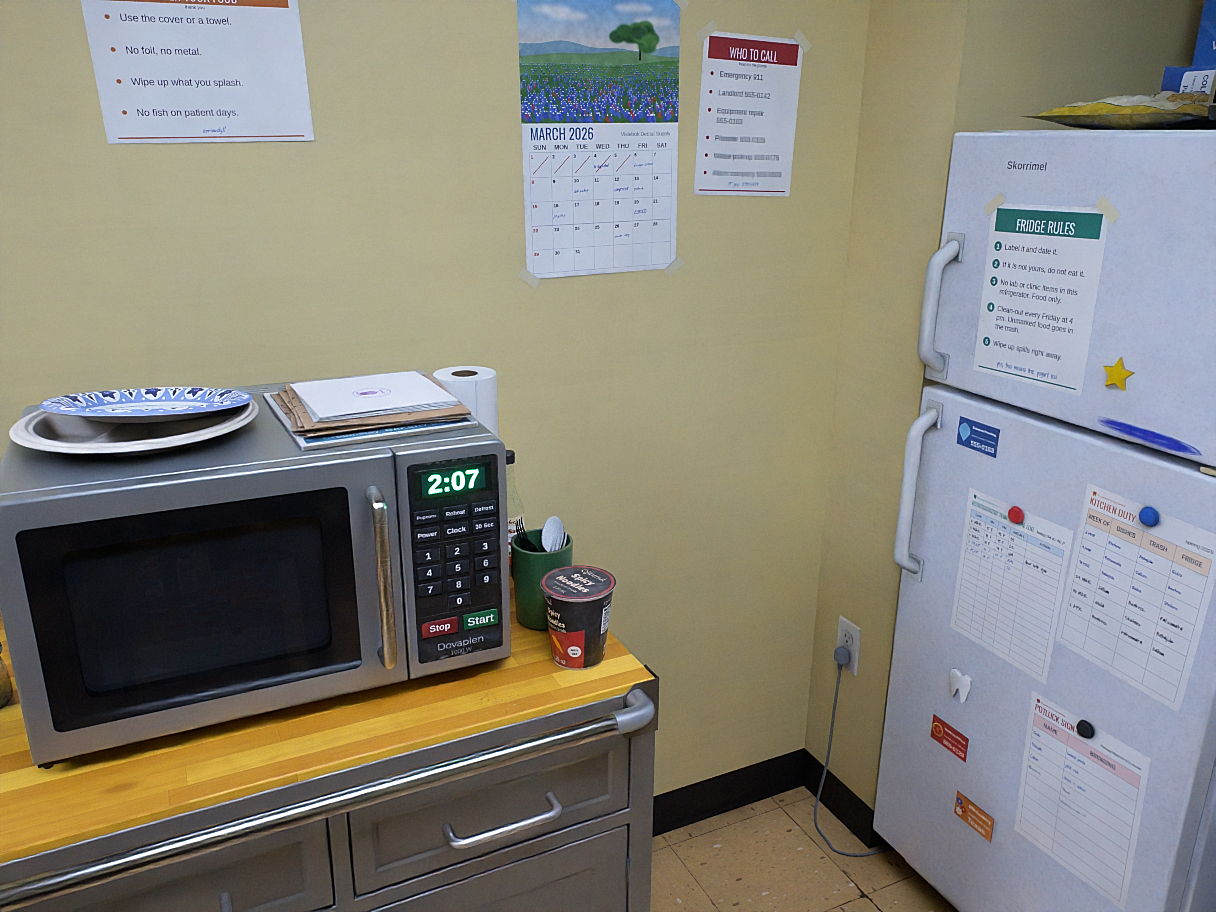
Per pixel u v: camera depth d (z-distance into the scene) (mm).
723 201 1807
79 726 992
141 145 1366
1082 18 1737
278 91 1421
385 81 1483
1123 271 1385
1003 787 1727
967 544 1724
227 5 1362
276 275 1495
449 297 1627
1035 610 1607
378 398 1173
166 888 988
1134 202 1357
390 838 1091
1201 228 1278
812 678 2284
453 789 1107
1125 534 1438
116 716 1005
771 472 2052
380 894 1104
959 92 1664
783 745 2318
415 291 1598
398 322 1601
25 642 945
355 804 997
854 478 2045
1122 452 1425
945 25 1667
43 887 880
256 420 1157
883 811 2046
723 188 1798
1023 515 1599
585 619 1175
